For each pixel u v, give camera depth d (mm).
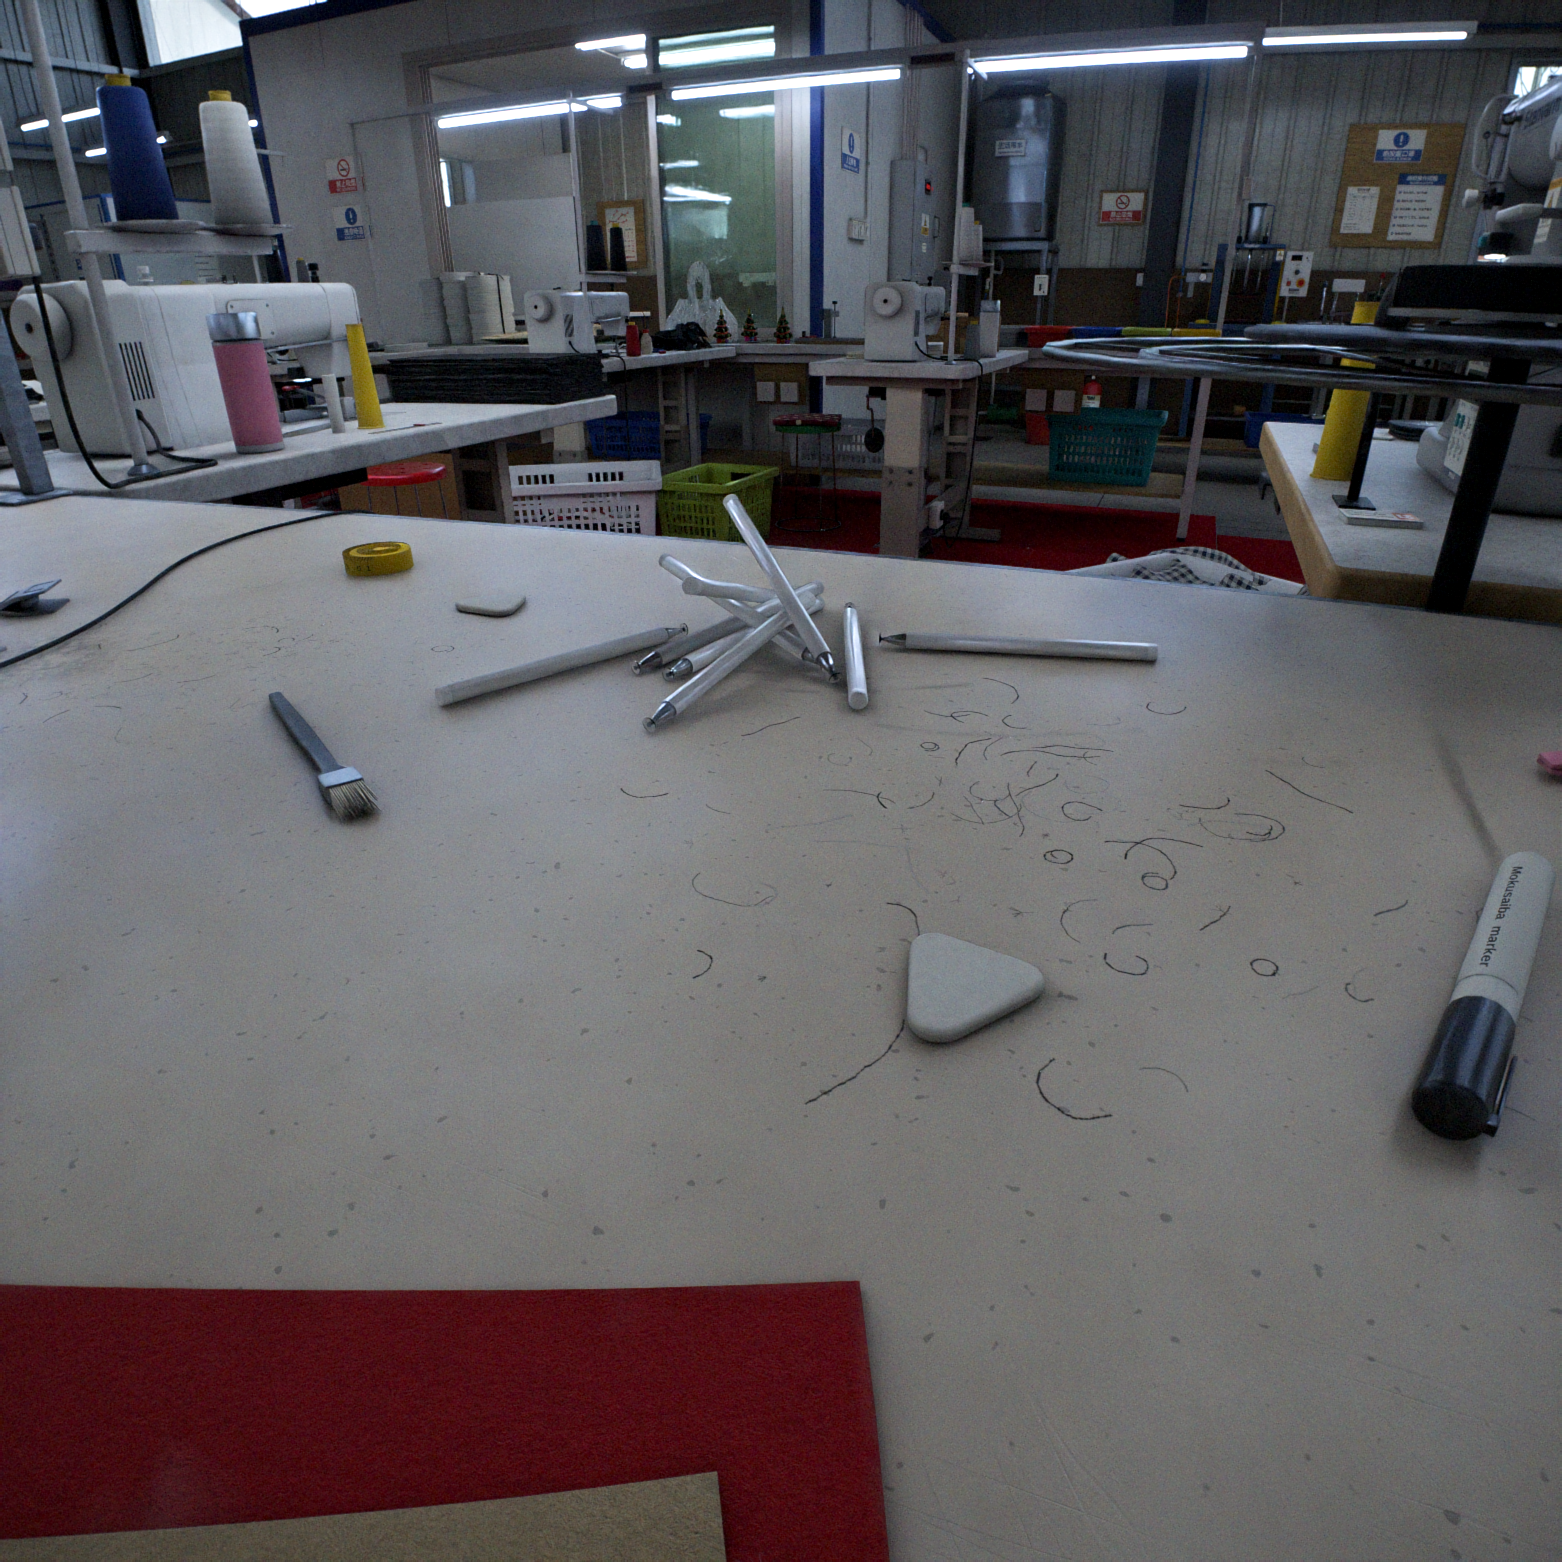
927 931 284
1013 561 3757
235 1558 133
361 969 269
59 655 524
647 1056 238
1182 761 385
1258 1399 159
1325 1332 169
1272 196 6517
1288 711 431
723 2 4438
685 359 3951
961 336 3600
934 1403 160
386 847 330
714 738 410
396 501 3300
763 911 294
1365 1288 177
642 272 8507
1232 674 474
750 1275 183
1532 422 760
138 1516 139
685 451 4406
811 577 644
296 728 409
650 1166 207
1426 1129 211
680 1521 140
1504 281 464
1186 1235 189
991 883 307
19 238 919
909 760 388
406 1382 161
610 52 6330
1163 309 6833
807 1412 156
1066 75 6670
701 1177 204
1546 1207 191
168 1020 249
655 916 292
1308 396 6852
